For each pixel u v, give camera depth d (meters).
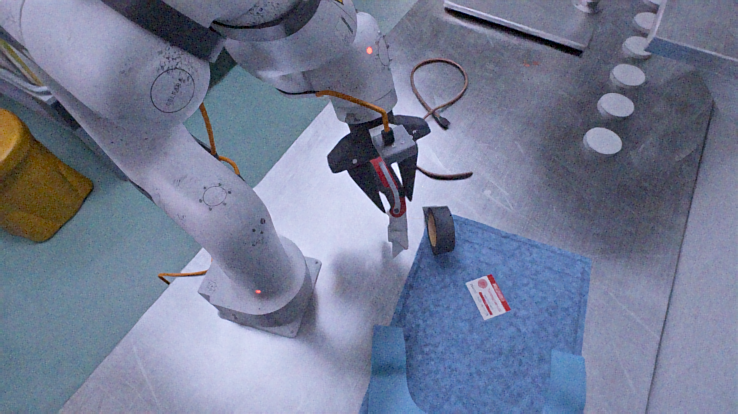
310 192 0.731
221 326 0.609
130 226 1.654
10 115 1.433
